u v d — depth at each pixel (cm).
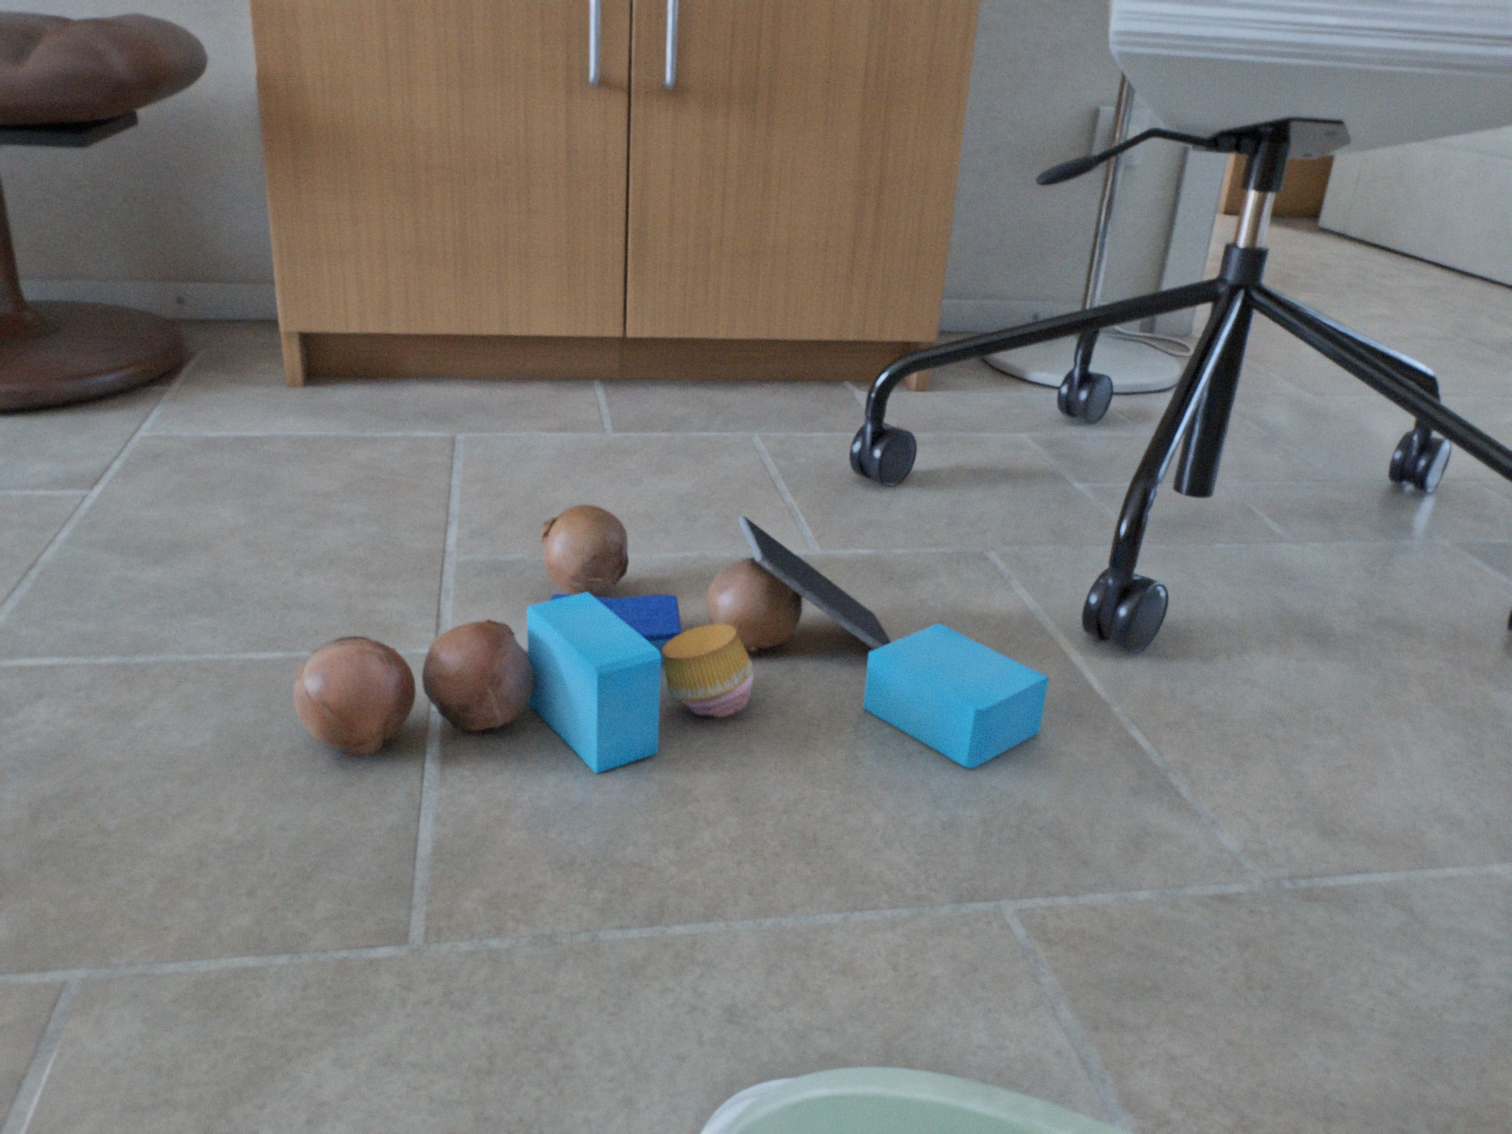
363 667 79.4
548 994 64.6
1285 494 139.4
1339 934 72.7
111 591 101.3
